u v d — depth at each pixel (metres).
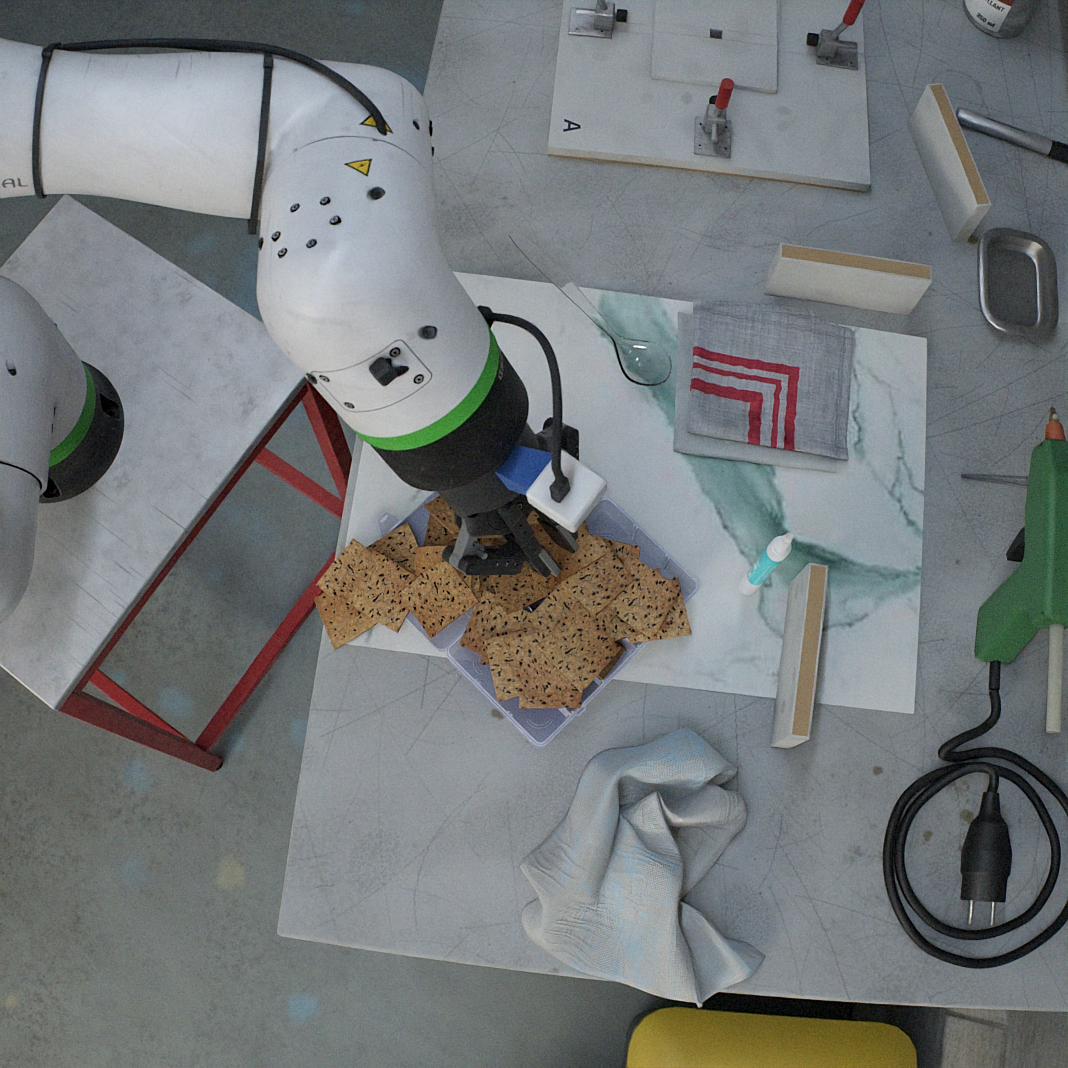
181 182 0.691
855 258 1.004
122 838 1.789
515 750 0.955
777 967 0.915
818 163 1.088
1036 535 0.886
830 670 0.977
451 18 1.138
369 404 0.681
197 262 2.047
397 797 0.942
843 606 0.991
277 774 1.825
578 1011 1.746
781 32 1.128
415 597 0.953
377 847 0.931
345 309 0.620
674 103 1.100
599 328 1.049
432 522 0.989
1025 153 1.121
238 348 1.231
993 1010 1.229
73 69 0.661
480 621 0.937
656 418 1.029
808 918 0.926
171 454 1.198
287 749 1.835
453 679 0.968
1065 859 0.943
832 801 0.951
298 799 0.939
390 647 0.971
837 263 1.002
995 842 0.908
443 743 0.955
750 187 1.096
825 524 1.009
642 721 0.964
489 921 0.919
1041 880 0.938
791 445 1.012
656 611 0.937
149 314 1.238
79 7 2.196
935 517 1.017
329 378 0.665
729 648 0.979
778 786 0.953
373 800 0.941
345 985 1.744
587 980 1.758
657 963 0.888
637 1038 1.328
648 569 0.947
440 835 0.936
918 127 1.100
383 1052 1.720
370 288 0.620
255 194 0.693
